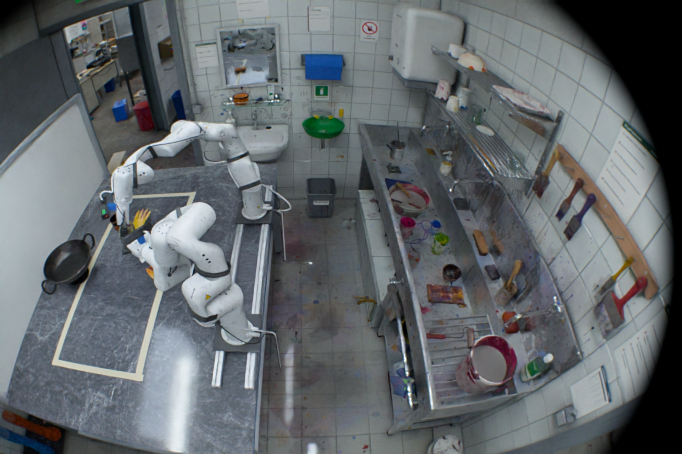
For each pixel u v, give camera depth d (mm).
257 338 1318
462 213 1799
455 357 1455
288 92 2348
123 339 1352
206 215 947
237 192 1967
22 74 1546
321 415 1923
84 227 1839
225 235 1740
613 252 724
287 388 2052
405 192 2136
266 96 2376
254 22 1873
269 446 1796
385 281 2100
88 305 1469
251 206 1705
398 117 2478
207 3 1725
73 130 1709
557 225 1049
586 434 689
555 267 1070
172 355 1307
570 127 865
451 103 1505
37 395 1136
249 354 1279
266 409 1960
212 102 2406
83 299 1492
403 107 2399
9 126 1579
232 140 1388
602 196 744
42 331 1362
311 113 2498
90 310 1450
